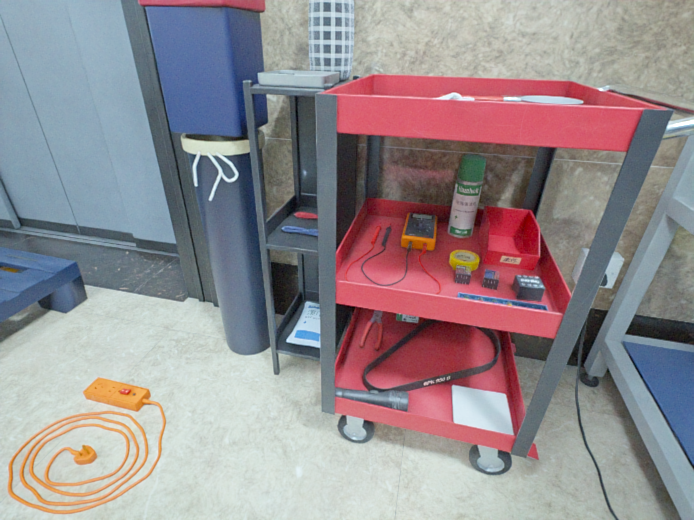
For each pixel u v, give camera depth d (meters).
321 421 0.963
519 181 0.930
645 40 0.746
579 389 1.066
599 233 0.502
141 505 0.782
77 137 1.568
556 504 0.797
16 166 1.728
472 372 0.910
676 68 0.755
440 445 0.910
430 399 0.851
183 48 0.745
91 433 0.923
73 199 1.740
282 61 0.930
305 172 1.031
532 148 0.888
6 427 0.934
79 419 0.950
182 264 1.340
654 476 0.852
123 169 1.541
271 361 1.141
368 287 0.639
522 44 0.797
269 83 0.718
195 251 1.289
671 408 0.803
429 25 0.821
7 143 1.675
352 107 0.505
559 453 0.897
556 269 0.698
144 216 1.633
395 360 0.955
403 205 0.984
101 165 1.608
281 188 1.099
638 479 0.846
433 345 1.005
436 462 0.873
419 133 0.500
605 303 1.027
